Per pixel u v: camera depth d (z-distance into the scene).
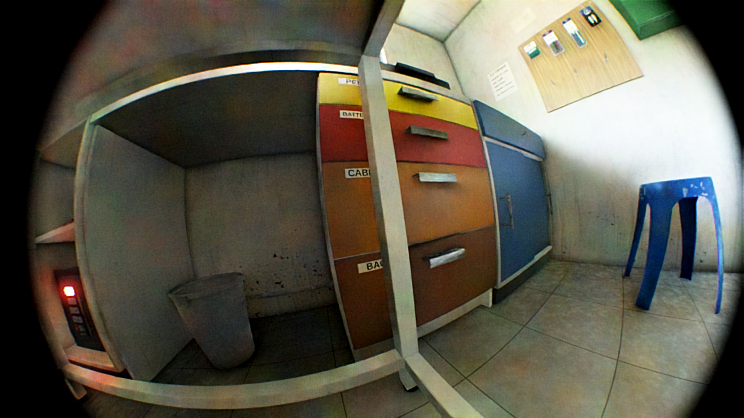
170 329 0.314
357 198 0.366
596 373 0.149
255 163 0.693
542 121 0.768
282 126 0.528
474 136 0.531
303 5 0.142
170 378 0.188
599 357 0.177
